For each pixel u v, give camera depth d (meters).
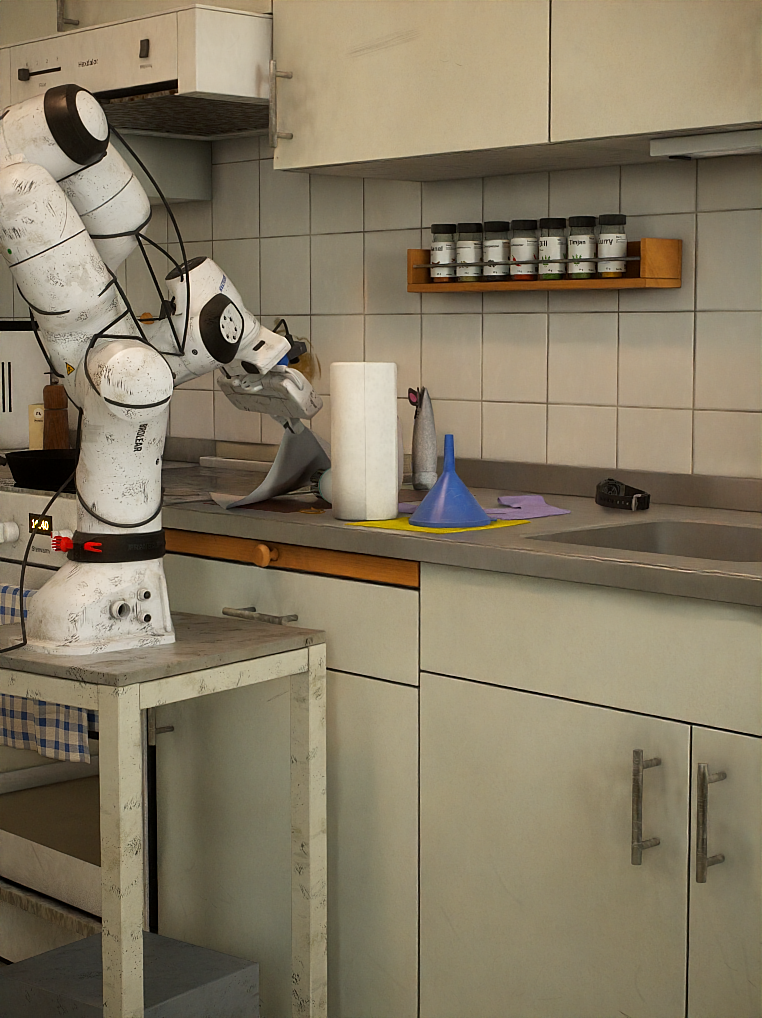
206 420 3.693
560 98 2.501
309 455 2.857
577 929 2.244
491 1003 2.363
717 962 2.089
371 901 2.523
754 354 2.706
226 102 3.023
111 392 2.244
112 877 2.161
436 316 3.190
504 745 2.315
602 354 2.920
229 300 2.611
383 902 2.505
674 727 2.112
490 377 3.105
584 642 2.204
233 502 2.858
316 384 3.437
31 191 2.255
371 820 2.511
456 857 2.393
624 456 2.901
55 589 2.306
